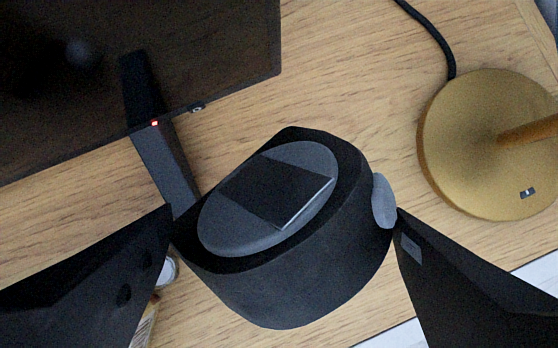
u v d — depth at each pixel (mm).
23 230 279
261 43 192
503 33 309
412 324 276
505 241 284
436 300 95
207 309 274
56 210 282
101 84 165
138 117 218
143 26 138
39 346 67
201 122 294
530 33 309
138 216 282
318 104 297
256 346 271
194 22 149
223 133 293
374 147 293
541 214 288
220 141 292
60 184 285
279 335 272
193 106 236
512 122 278
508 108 281
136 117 217
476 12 311
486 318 76
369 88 300
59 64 139
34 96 152
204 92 224
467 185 275
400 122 296
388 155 292
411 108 298
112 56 148
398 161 292
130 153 289
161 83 189
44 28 118
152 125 242
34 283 76
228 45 179
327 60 303
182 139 291
